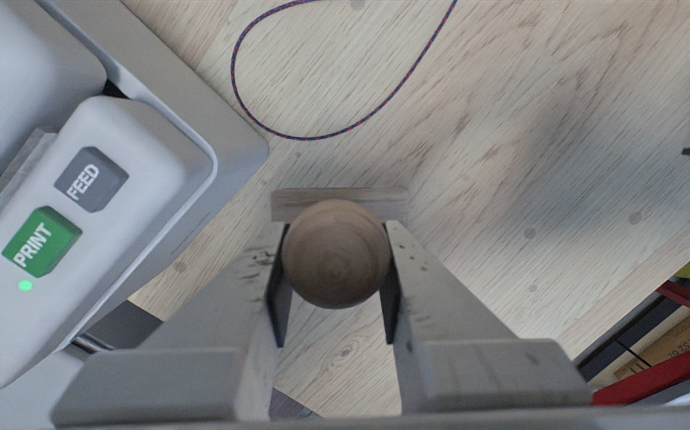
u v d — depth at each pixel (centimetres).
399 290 7.6
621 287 28.9
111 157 10.6
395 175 25.3
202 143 13.6
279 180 25.2
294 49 22.5
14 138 10.5
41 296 12.0
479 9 22.2
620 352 130.3
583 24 22.6
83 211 11.1
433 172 25.4
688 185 26.3
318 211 7.6
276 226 9.7
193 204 14.7
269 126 24.0
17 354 12.8
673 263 28.3
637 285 28.9
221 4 21.6
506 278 28.3
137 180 10.8
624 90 24.0
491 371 5.2
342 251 7.1
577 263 28.1
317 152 24.6
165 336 6.1
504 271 28.1
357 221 7.5
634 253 27.9
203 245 26.6
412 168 25.2
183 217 15.1
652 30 22.9
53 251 10.9
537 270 28.1
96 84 11.6
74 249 11.5
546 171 25.6
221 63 22.7
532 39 22.8
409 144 24.7
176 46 22.3
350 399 31.7
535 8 22.2
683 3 22.4
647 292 29.1
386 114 24.0
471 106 24.0
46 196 10.9
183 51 22.4
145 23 21.8
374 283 7.6
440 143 24.7
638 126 24.8
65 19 12.1
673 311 124.5
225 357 5.3
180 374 5.1
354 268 7.2
